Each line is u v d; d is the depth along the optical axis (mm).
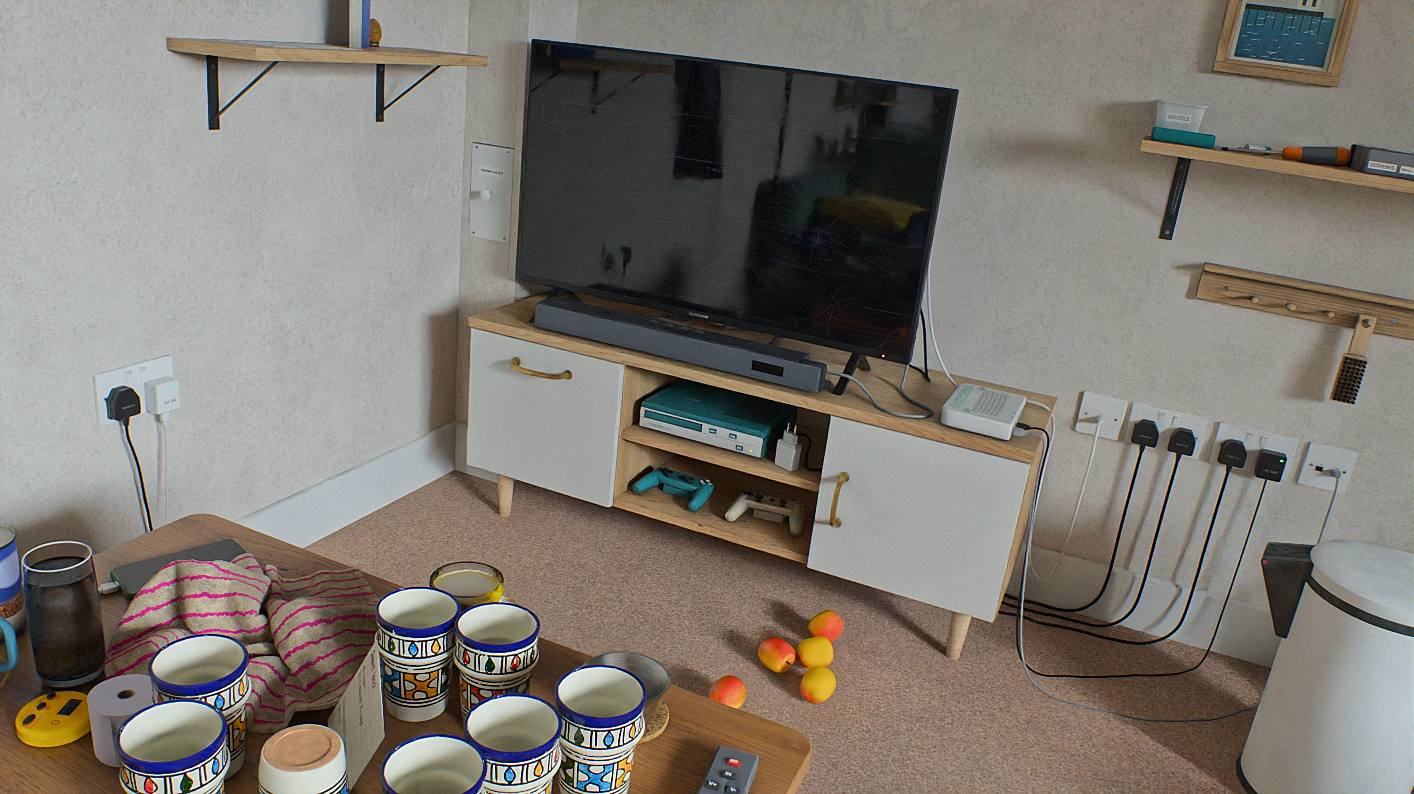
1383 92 1776
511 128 2304
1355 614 1517
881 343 2017
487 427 2280
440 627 990
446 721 1034
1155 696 1967
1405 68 1752
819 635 1991
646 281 2195
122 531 1744
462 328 2508
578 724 888
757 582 2236
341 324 2135
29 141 1437
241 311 1880
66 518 1636
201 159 1720
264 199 1868
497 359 2219
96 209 1562
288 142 1888
